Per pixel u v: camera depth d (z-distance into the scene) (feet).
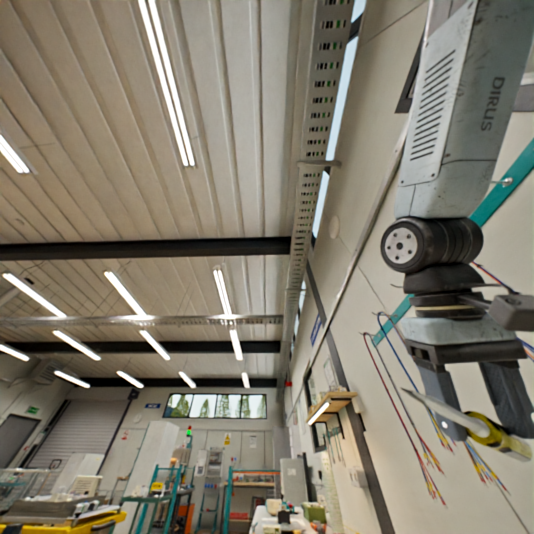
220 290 9.477
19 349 17.360
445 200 0.673
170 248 9.174
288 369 15.114
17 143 6.729
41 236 9.502
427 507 2.095
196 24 4.856
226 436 20.075
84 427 21.034
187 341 17.137
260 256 10.285
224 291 9.522
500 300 0.507
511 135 1.329
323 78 3.582
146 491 7.296
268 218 8.603
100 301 13.186
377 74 2.847
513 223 1.327
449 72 0.607
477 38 0.543
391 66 2.538
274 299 12.729
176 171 7.289
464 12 0.558
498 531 1.449
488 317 0.674
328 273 5.209
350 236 3.839
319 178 4.816
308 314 7.738
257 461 18.541
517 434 0.645
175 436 15.407
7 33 5.006
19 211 8.658
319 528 3.347
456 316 0.673
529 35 0.544
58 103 5.964
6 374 17.786
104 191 7.865
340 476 4.618
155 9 3.684
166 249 9.118
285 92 5.710
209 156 6.920
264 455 18.809
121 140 6.620
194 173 7.328
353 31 3.684
